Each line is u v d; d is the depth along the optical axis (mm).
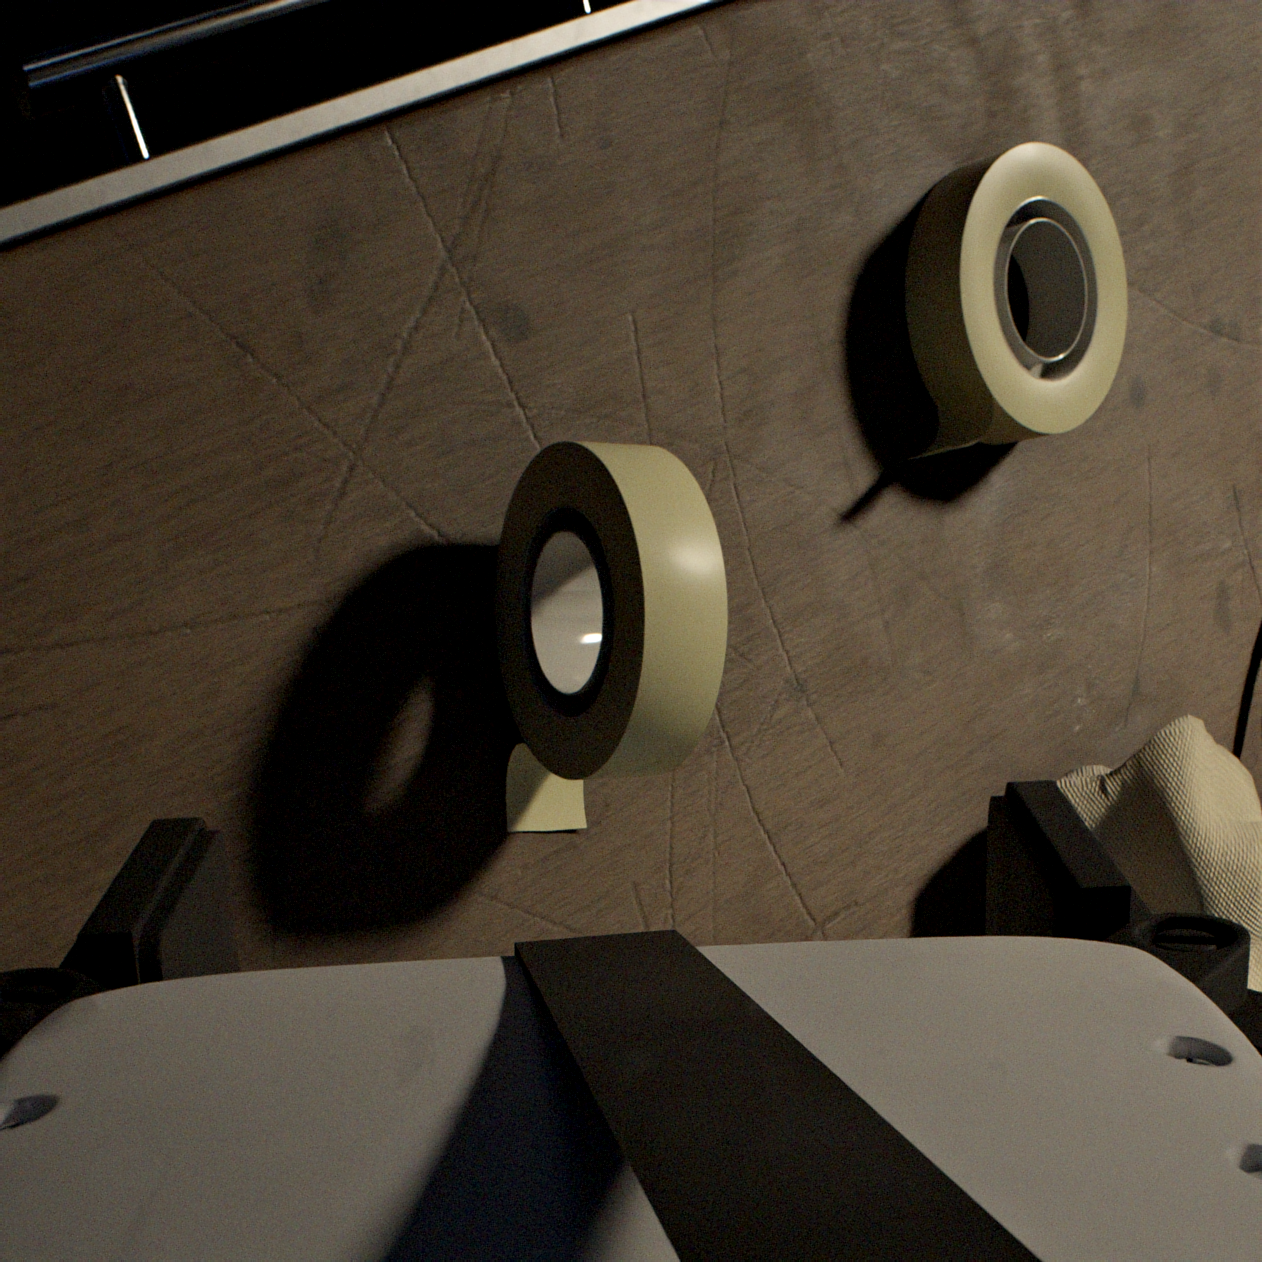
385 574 401
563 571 406
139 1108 137
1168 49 516
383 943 410
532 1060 138
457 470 408
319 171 384
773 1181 94
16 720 361
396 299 396
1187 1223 119
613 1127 105
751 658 458
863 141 461
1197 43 523
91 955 190
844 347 464
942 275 461
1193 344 534
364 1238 115
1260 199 544
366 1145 126
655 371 434
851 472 469
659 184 429
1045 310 492
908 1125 128
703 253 438
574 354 421
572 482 388
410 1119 130
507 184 408
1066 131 498
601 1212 116
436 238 400
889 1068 137
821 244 457
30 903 366
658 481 383
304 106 383
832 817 477
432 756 412
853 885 484
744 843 462
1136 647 534
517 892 427
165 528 373
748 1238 85
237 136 375
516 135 408
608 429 428
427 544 406
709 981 147
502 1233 114
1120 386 519
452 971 163
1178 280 528
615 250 425
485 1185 120
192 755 381
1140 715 537
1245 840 477
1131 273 517
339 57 1306
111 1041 151
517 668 412
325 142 386
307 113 383
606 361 426
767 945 170
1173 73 518
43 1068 147
